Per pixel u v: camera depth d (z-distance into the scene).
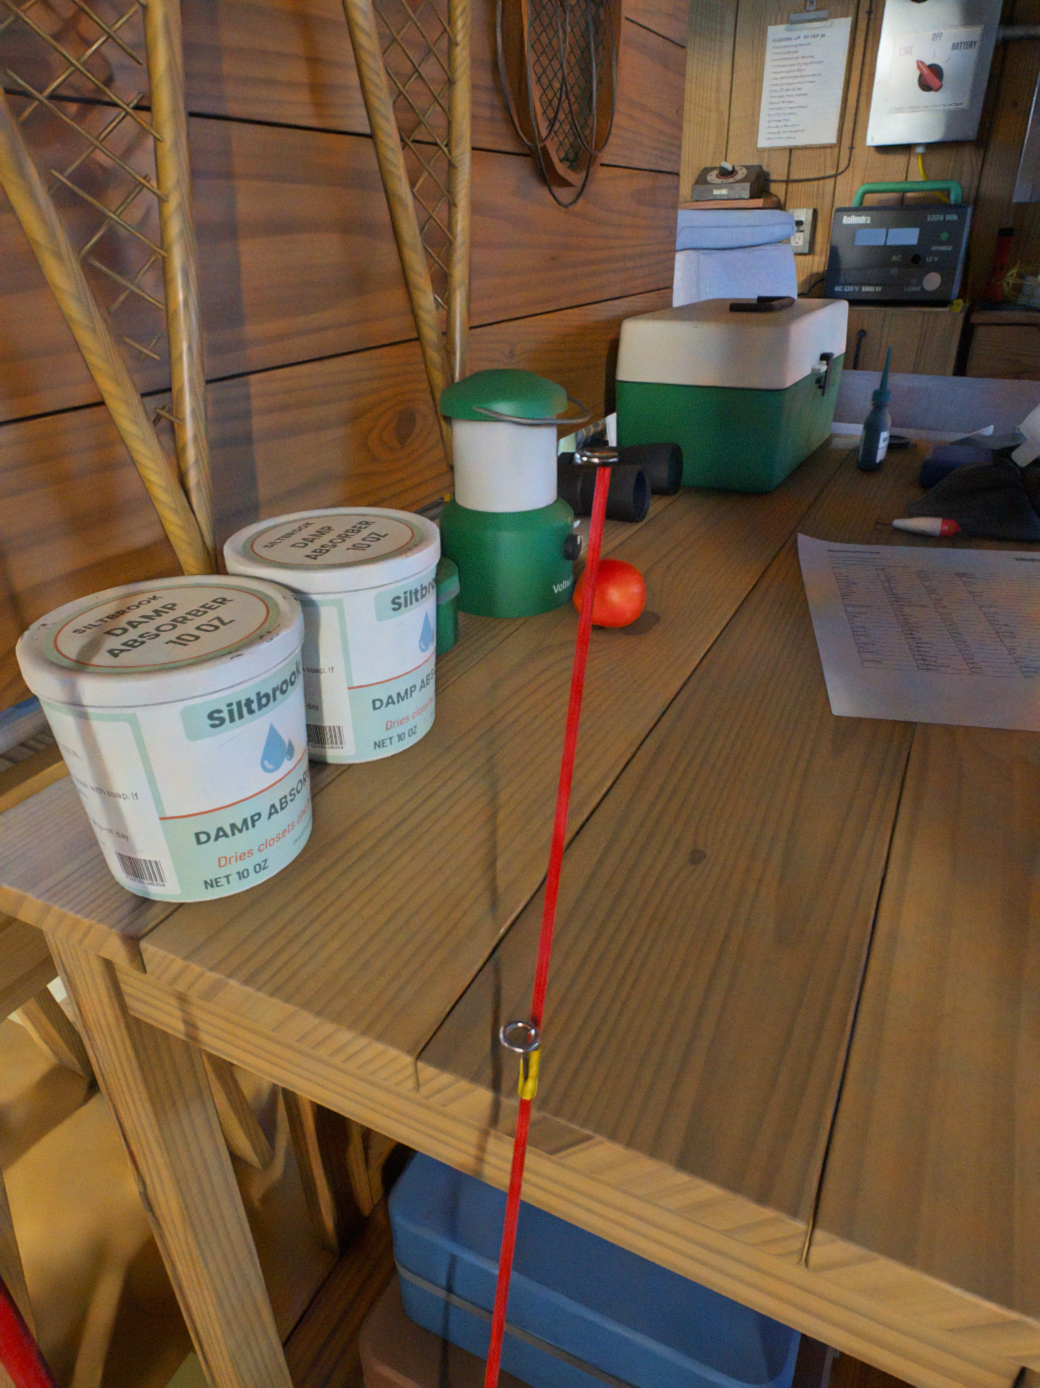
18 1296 0.778
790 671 0.608
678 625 0.681
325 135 0.602
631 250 1.126
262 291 0.579
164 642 0.375
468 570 0.692
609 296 1.092
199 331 0.463
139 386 0.508
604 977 0.364
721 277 1.649
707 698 0.576
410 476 0.776
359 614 0.463
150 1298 0.960
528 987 0.360
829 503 0.966
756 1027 0.340
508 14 0.748
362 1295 0.960
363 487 0.718
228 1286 0.637
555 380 1.001
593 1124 0.304
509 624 0.690
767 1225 0.280
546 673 0.613
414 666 0.503
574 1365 0.681
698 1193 0.288
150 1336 0.927
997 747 0.515
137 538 0.528
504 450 0.653
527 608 0.700
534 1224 0.704
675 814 0.463
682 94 1.180
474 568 0.688
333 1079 0.424
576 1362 0.678
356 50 0.562
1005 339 2.117
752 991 0.356
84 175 0.454
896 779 0.488
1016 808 0.462
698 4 2.448
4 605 0.460
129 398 0.429
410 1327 0.776
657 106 1.111
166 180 0.439
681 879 0.417
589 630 0.163
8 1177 1.087
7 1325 0.261
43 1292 0.968
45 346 0.453
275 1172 1.086
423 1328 0.775
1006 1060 0.324
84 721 0.356
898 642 0.644
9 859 0.441
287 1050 0.432
